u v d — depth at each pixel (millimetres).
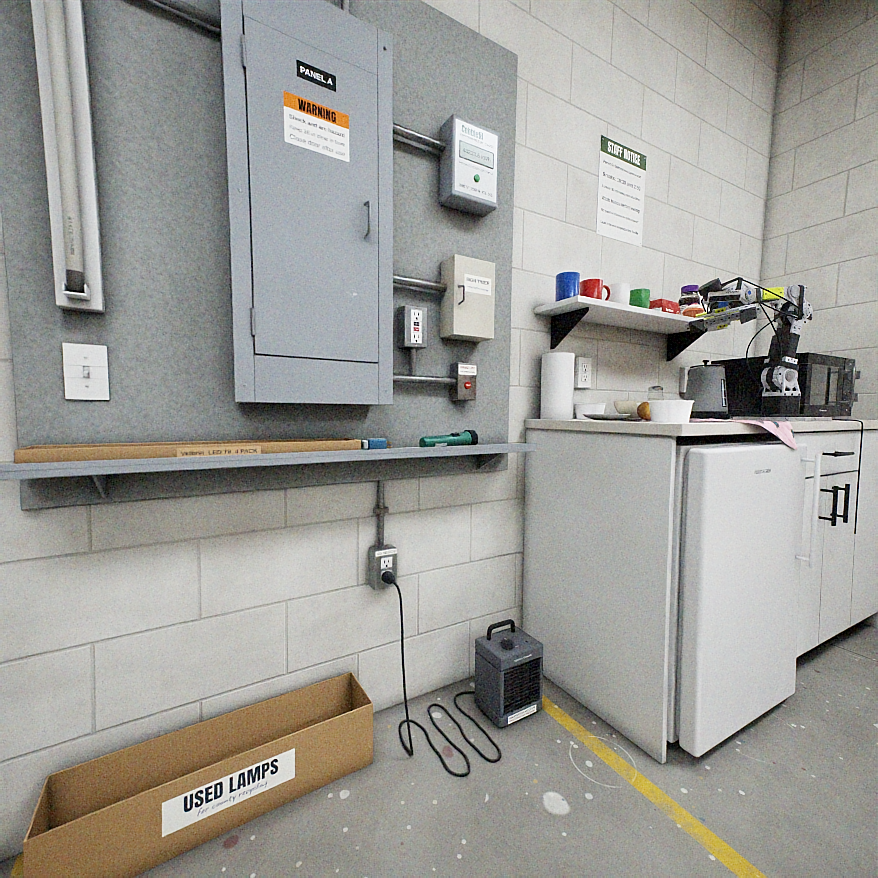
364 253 1093
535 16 1480
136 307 958
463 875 885
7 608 900
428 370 1334
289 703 1183
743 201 2200
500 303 1458
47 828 928
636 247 1819
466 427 1418
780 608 1320
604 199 1702
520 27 1452
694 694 1127
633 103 1750
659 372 1953
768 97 2242
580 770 1136
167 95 967
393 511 1323
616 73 1691
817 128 2131
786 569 1326
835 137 2076
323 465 1186
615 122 1706
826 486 1544
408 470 1319
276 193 982
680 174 1933
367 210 1090
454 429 1395
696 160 1984
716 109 2031
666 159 1877
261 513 1130
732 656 1192
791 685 1383
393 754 1178
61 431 908
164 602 1035
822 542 1550
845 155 2047
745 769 1157
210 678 1095
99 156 915
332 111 1034
